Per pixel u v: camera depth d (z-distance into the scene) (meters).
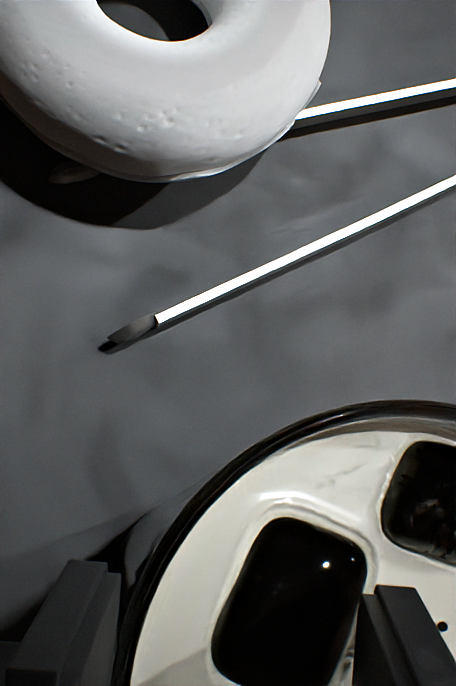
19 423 0.265
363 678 0.127
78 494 0.266
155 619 0.141
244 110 0.246
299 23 0.254
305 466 0.149
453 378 0.292
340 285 0.289
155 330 0.276
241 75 0.245
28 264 0.272
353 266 0.291
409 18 0.307
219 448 0.275
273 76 0.248
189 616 0.142
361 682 0.129
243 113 0.246
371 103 0.287
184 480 0.272
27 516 0.262
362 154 0.297
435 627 0.119
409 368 0.290
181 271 0.280
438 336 0.293
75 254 0.275
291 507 0.148
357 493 0.150
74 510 0.265
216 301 0.281
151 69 0.241
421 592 0.150
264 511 0.146
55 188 0.277
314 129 0.295
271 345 0.282
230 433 0.276
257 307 0.283
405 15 0.306
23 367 0.268
